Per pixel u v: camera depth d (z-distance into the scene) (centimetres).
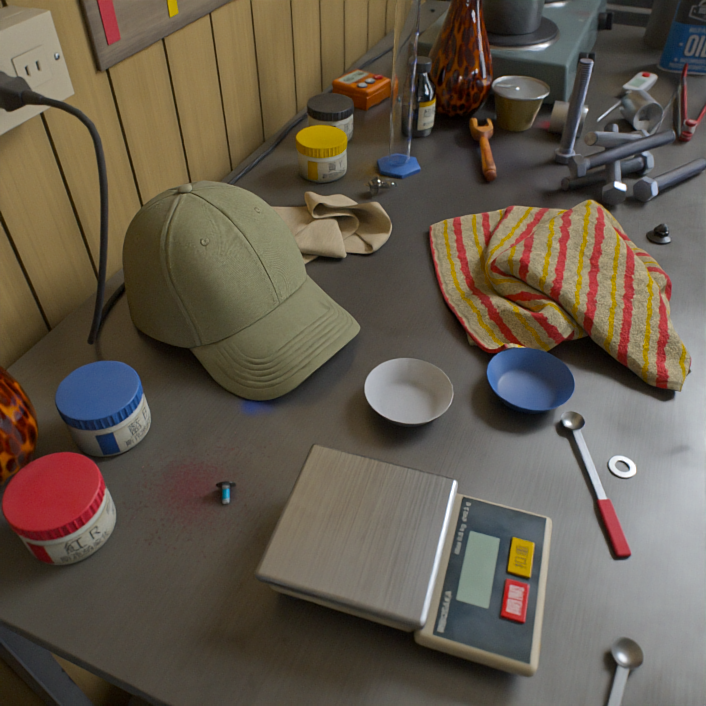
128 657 44.5
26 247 64.7
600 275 68.1
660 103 109.2
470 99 99.2
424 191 88.6
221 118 89.9
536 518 49.1
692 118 105.1
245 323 61.7
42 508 46.7
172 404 60.9
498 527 48.6
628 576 48.8
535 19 107.6
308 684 43.3
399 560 44.8
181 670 43.9
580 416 59.2
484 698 42.7
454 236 79.0
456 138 99.8
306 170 89.2
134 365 64.5
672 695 42.9
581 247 70.0
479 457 56.6
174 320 61.6
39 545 47.0
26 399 52.3
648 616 46.6
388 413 60.1
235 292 60.0
